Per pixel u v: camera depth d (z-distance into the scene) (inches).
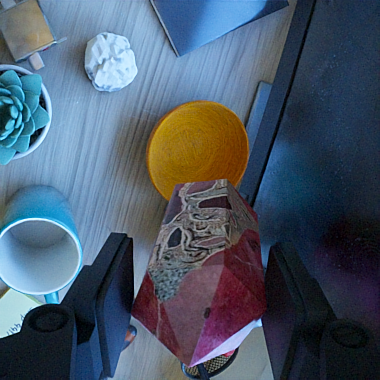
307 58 7.04
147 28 13.39
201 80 15.14
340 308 5.27
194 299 3.68
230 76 15.66
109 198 15.08
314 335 2.96
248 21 14.68
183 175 15.67
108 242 3.97
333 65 6.32
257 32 15.50
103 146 14.24
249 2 14.38
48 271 12.36
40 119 10.13
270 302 4.03
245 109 16.56
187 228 4.57
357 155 5.55
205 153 15.94
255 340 19.36
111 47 11.55
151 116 14.72
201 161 15.98
